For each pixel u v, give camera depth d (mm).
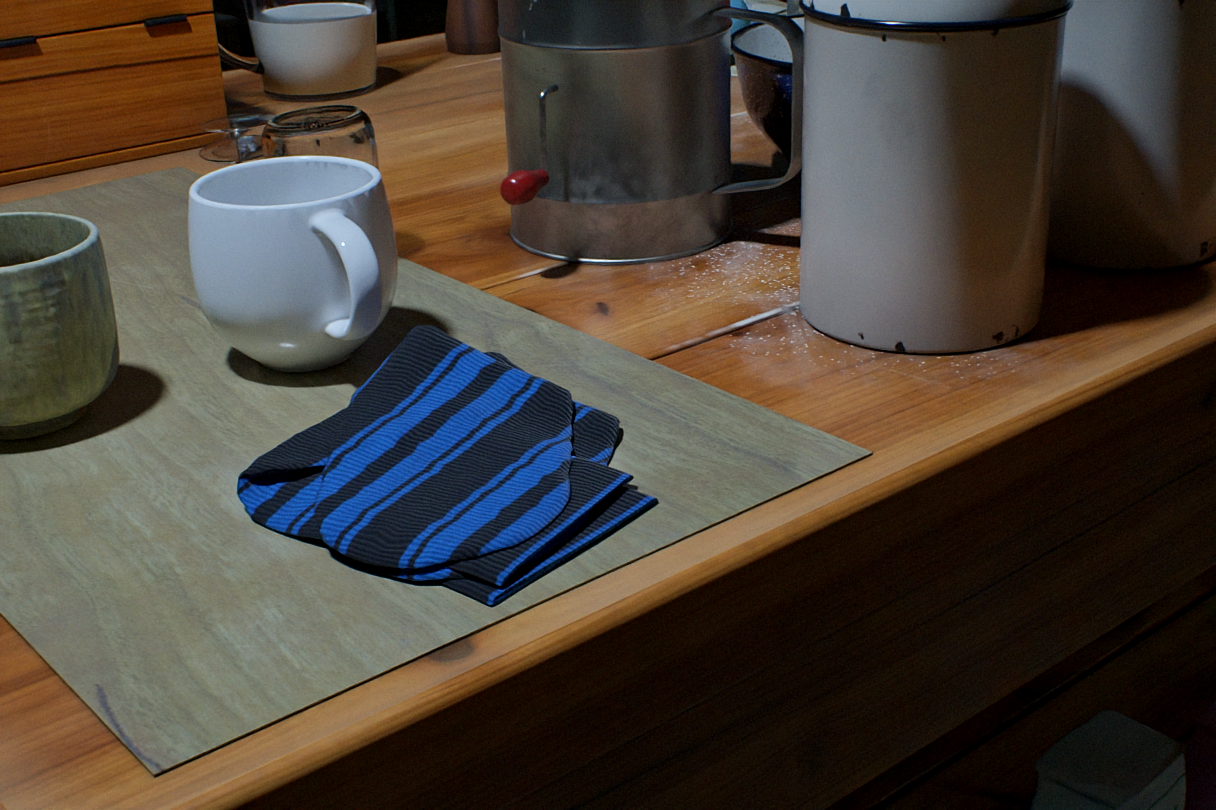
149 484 600
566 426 616
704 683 544
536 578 525
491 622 501
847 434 623
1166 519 854
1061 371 674
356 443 591
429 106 1166
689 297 773
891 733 738
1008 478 632
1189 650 1697
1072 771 1200
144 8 1021
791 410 646
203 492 592
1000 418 632
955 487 609
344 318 670
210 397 675
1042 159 678
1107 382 665
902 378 672
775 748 681
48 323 614
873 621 701
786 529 554
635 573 528
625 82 783
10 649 498
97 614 513
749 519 561
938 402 648
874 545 586
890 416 637
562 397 628
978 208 667
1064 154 774
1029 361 685
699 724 642
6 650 497
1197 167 765
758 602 550
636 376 681
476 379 634
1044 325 723
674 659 530
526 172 777
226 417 655
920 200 666
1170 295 753
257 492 577
